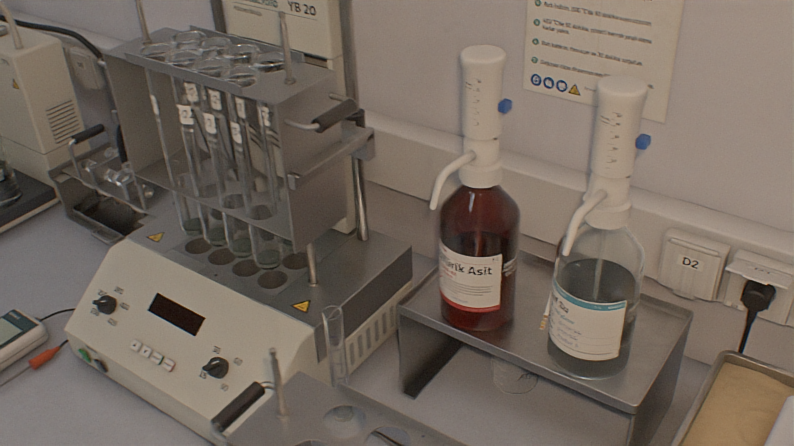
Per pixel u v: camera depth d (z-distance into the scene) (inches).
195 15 58.68
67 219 62.09
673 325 40.12
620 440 41.88
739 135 38.64
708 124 39.32
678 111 39.94
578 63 41.91
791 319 39.53
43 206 62.60
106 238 59.47
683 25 37.67
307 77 38.21
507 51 44.24
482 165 35.99
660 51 38.91
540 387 45.33
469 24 44.86
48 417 44.63
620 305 34.51
